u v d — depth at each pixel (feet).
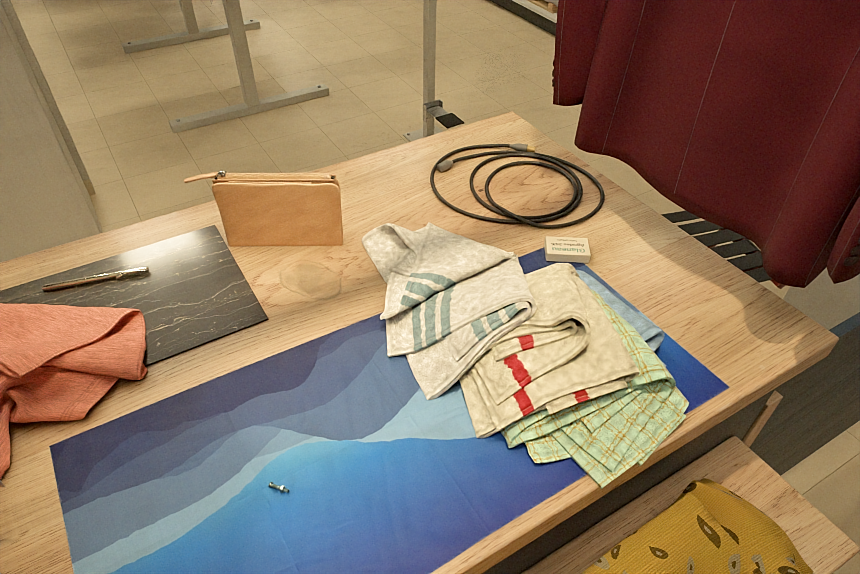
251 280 2.846
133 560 1.925
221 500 2.067
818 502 5.327
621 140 2.903
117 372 2.369
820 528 2.776
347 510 2.045
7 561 1.927
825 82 2.045
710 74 2.315
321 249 3.010
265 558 1.931
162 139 9.512
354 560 1.928
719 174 2.470
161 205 8.293
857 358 3.804
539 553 2.593
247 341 2.577
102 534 1.984
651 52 2.585
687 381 2.446
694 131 2.473
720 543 2.501
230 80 10.984
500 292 2.391
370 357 2.517
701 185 2.555
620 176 8.907
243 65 9.563
